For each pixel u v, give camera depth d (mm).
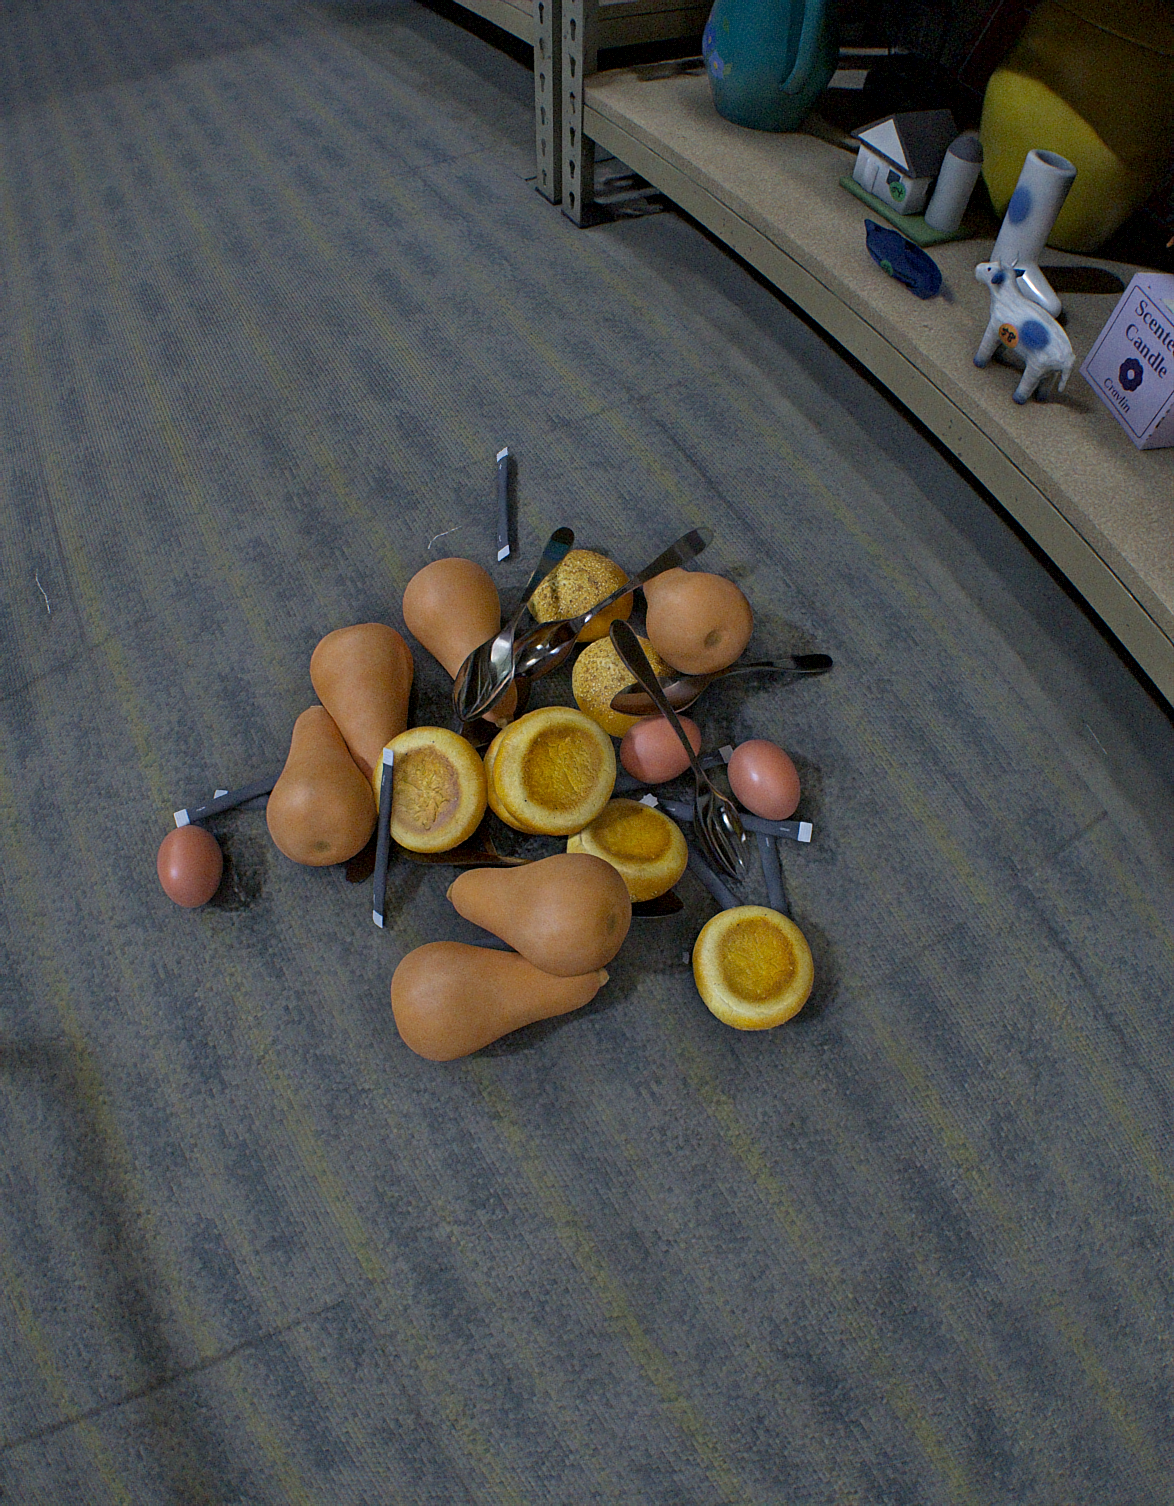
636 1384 414
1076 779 558
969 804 549
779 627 598
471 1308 428
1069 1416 398
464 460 653
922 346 501
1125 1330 417
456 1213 449
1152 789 558
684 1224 449
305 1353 414
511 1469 393
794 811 523
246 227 795
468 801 490
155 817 534
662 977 503
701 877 524
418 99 918
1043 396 482
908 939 514
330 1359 414
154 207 824
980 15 669
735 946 481
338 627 591
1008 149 511
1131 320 440
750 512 638
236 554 616
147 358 709
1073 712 580
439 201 808
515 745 474
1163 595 430
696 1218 450
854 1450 397
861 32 776
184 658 580
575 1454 397
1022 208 470
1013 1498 380
